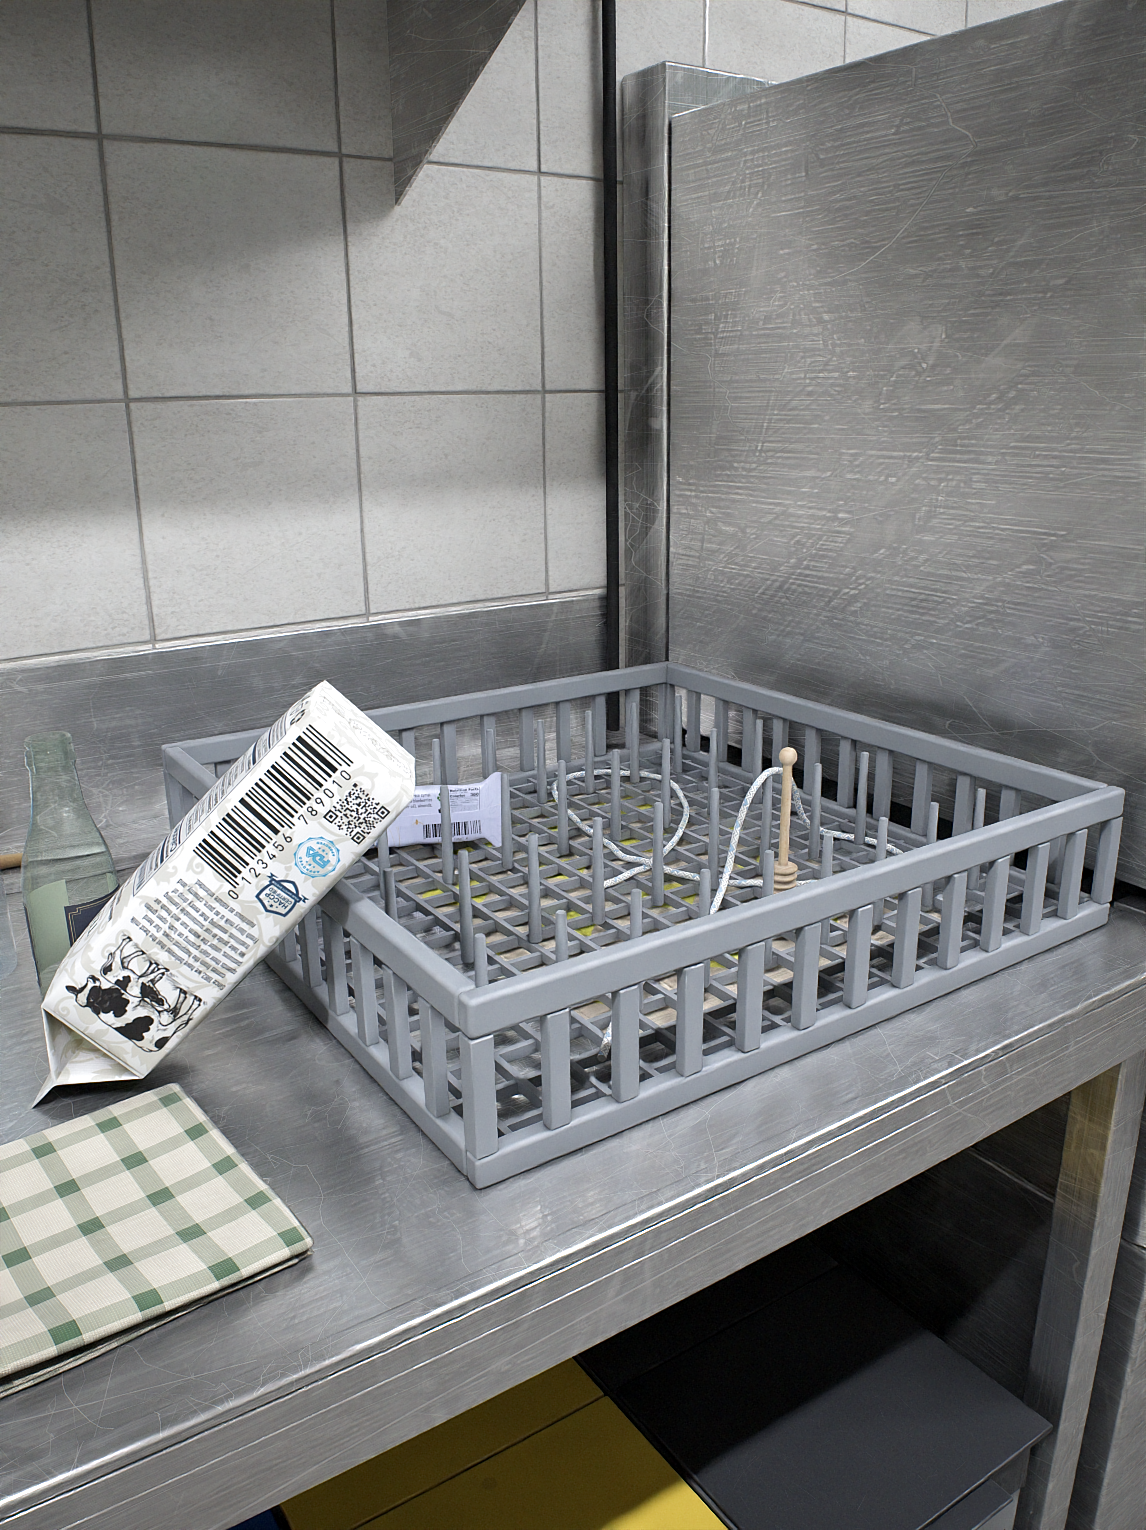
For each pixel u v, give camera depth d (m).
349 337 1.049
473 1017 0.518
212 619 1.041
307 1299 0.478
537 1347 0.497
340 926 0.655
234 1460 0.423
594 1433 0.874
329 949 0.657
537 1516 0.806
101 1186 0.537
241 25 0.931
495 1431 0.879
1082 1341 0.866
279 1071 0.646
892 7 1.295
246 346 0.999
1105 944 0.778
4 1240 0.501
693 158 1.074
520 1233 0.517
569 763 1.125
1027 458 0.844
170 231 0.942
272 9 0.941
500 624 1.199
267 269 0.993
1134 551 0.788
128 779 1.026
